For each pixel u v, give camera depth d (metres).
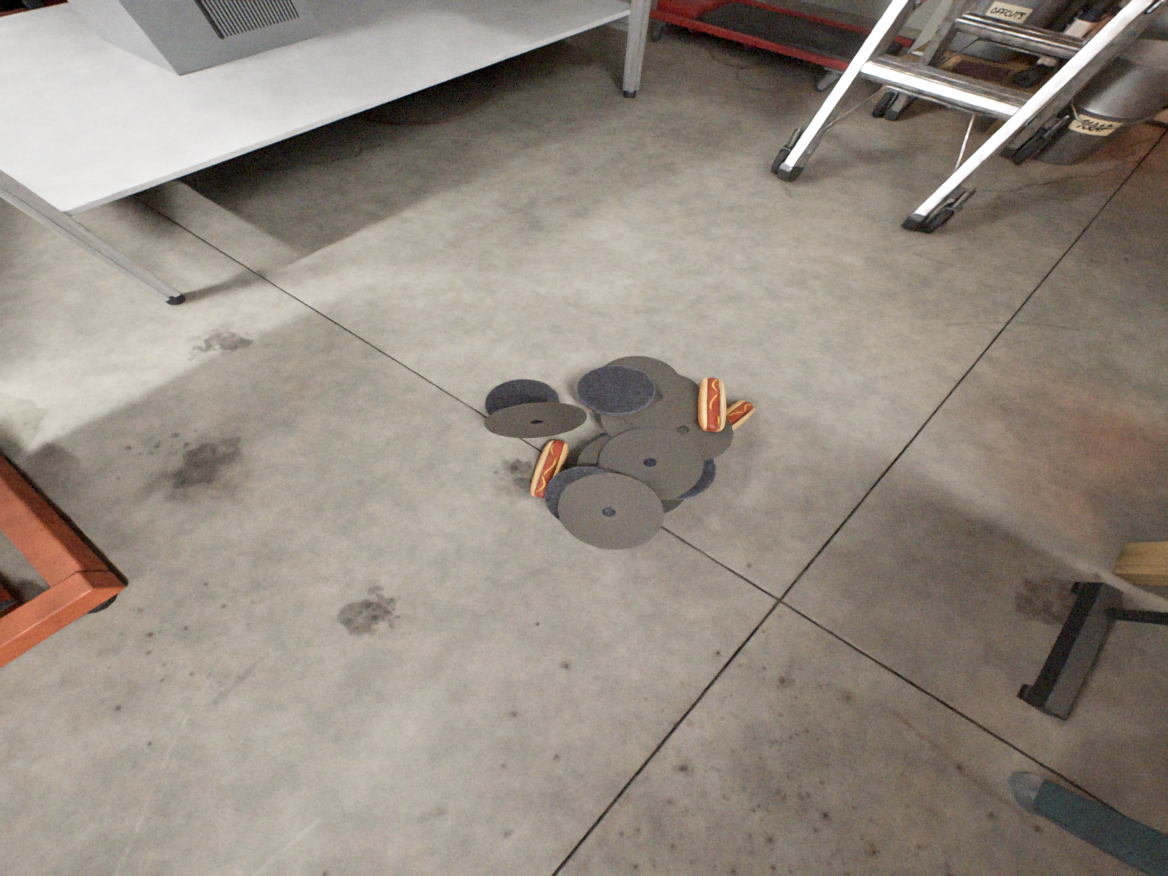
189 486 0.726
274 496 0.719
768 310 0.942
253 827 0.517
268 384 0.829
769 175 1.190
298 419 0.792
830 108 0.988
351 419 0.794
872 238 1.065
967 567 0.678
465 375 0.846
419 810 0.527
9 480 0.687
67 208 0.729
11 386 0.819
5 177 0.634
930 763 0.556
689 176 1.183
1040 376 0.864
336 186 1.138
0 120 0.860
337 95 0.927
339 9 1.149
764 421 0.804
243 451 0.759
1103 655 0.620
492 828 0.520
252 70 0.976
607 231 1.064
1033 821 0.530
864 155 1.245
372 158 1.204
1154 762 0.560
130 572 0.657
